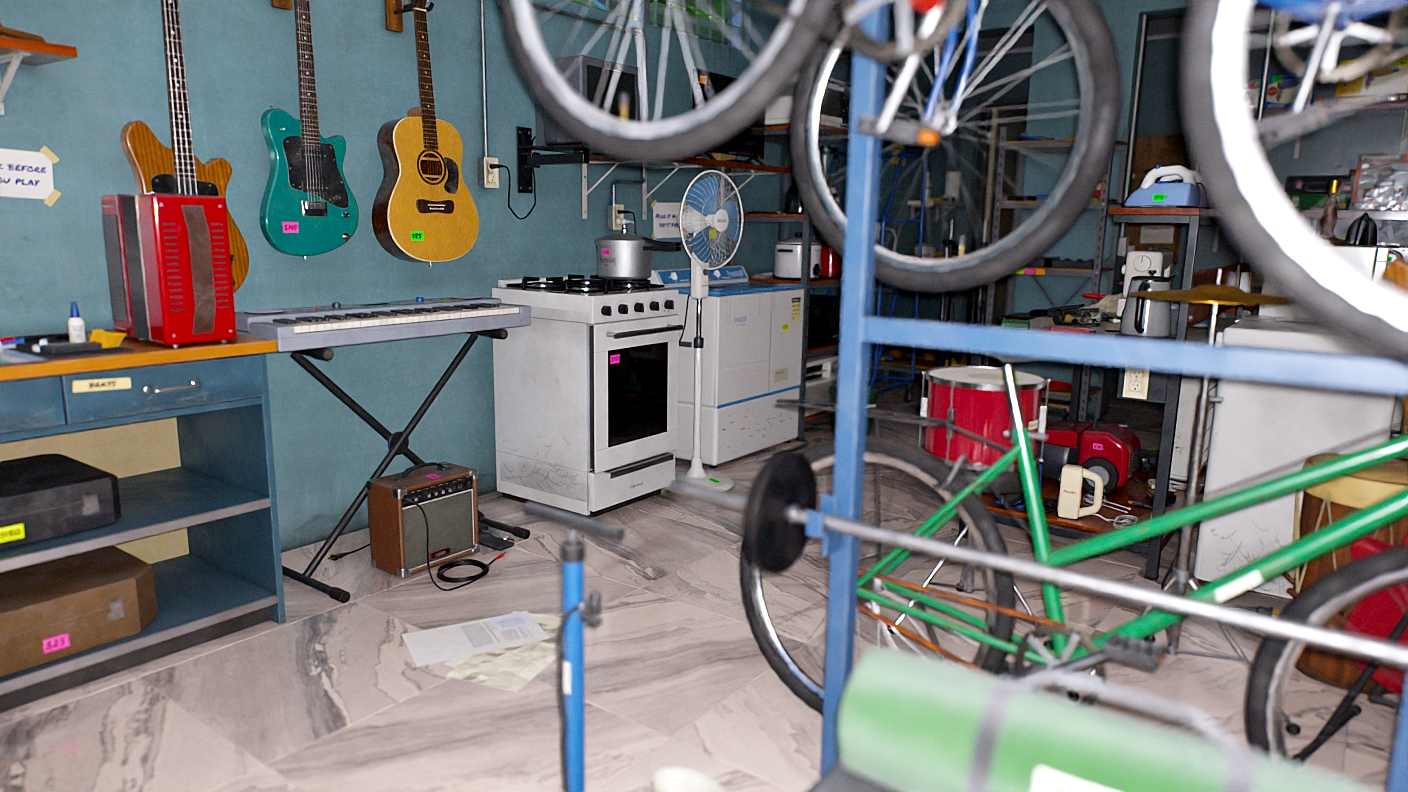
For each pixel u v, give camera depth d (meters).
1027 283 5.631
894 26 5.899
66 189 2.481
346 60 3.078
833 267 5.041
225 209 2.323
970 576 2.610
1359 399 2.587
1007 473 2.410
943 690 1.081
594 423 3.375
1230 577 1.632
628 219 4.306
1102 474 3.479
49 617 2.131
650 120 4.341
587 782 1.874
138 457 2.697
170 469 2.759
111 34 2.519
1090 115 1.623
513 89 3.660
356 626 2.567
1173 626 2.247
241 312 2.711
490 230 3.658
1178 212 2.789
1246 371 1.247
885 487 4.007
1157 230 6.537
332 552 3.127
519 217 3.770
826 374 5.107
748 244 5.133
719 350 4.123
